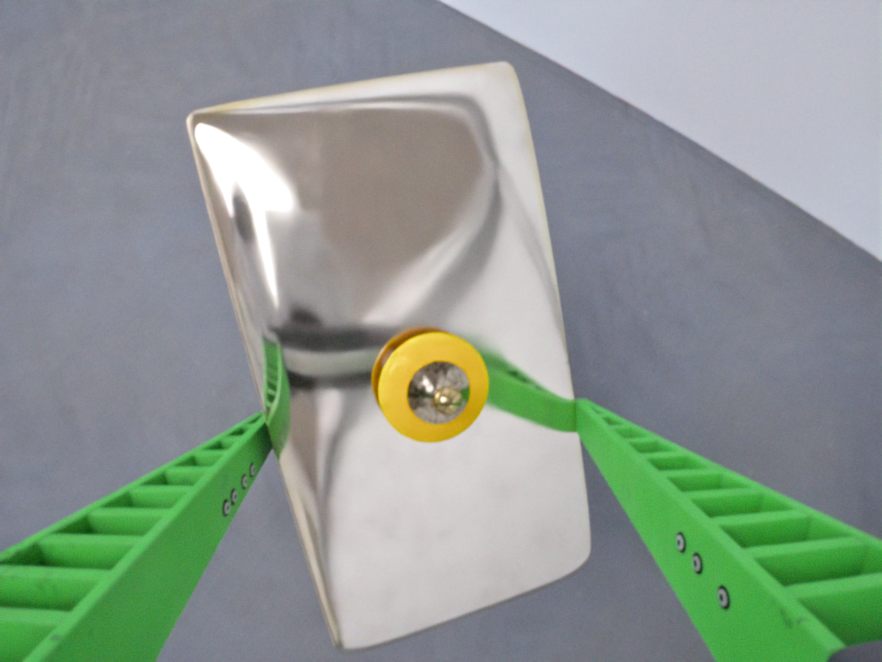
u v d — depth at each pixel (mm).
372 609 165
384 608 166
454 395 138
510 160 155
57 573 81
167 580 95
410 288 152
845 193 326
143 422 342
